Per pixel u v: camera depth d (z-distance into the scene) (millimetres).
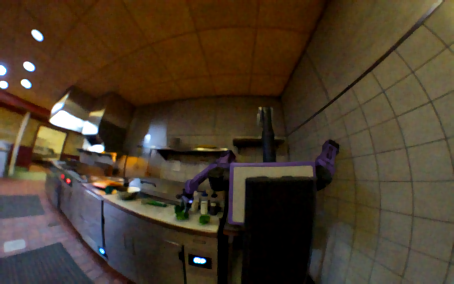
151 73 1167
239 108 1696
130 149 1654
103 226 539
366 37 240
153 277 411
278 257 177
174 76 1288
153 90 1518
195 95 1752
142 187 901
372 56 252
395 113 211
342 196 506
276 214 211
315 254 583
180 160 1526
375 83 282
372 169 330
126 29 543
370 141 351
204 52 974
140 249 480
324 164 385
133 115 1882
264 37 786
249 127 1595
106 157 1662
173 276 423
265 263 178
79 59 569
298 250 172
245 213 239
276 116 1616
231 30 742
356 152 441
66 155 2313
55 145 2733
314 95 830
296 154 1224
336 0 281
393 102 213
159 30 658
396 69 162
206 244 499
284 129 1549
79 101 1056
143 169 1528
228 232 540
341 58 452
